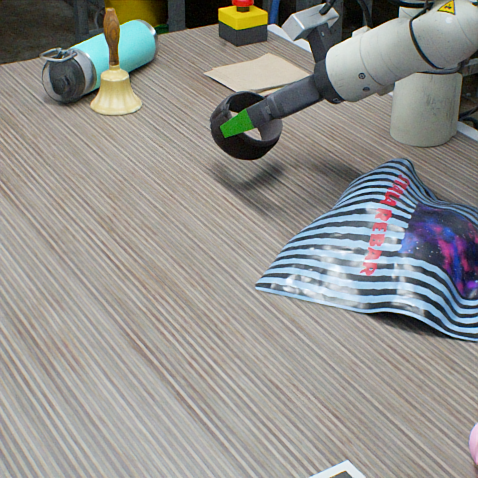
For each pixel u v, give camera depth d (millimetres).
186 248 1298
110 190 1434
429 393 1050
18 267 1260
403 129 1556
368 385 1061
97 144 1563
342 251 1229
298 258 1238
